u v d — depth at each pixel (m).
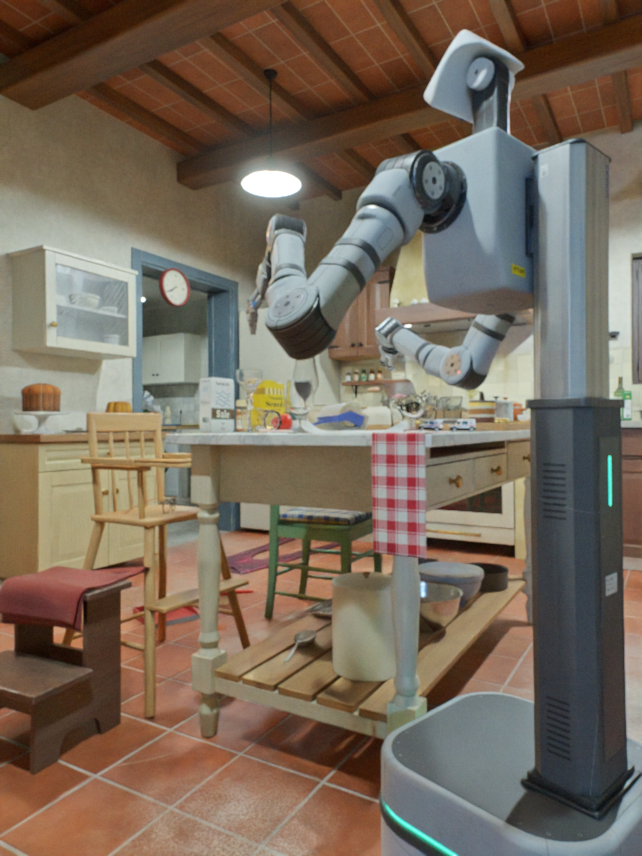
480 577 2.235
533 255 1.075
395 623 1.403
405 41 3.134
